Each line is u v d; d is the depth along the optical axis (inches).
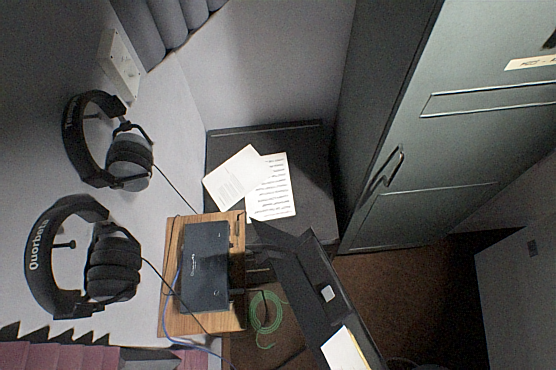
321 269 15.10
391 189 42.19
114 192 25.05
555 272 45.96
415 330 64.99
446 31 21.31
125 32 28.85
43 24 18.50
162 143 36.23
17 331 15.27
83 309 17.33
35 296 15.86
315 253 15.38
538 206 61.38
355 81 41.51
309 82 50.30
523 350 51.12
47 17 18.87
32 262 15.60
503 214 63.75
